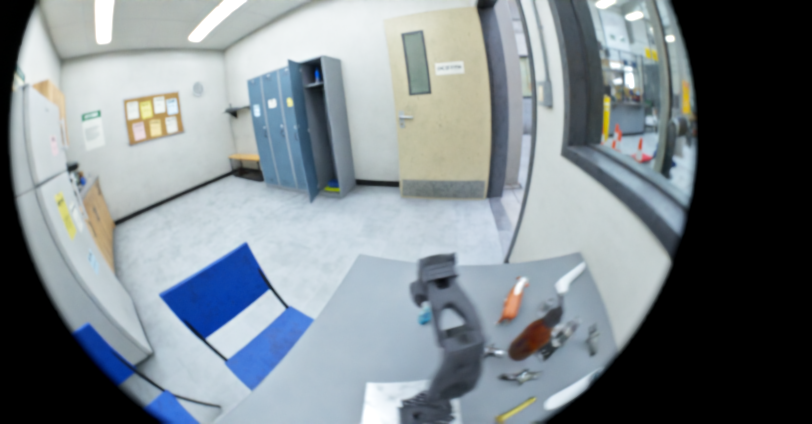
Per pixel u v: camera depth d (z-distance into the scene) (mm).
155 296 685
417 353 229
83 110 981
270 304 967
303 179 2735
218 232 1811
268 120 2791
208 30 2438
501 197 1834
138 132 2047
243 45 3384
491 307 282
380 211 2126
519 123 1814
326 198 2597
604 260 142
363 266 543
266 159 2998
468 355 94
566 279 204
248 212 2306
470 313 151
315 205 2428
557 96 527
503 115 1687
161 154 2477
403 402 106
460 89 1803
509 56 1707
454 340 116
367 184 2849
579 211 342
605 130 2014
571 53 383
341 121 2581
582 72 373
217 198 2742
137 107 2014
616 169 198
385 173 2697
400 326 312
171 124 2681
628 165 161
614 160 231
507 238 1216
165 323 499
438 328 147
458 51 1721
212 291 404
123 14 942
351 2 2352
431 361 199
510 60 1713
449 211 1869
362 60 2489
